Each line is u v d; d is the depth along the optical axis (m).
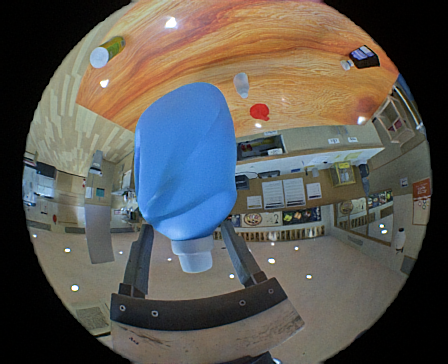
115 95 0.272
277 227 4.207
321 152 0.692
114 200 2.254
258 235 4.409
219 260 2.941
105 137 1.329
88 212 1.499
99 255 1.436
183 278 1.895
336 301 0.573
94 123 0.920
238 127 0.658
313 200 1.097
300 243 3.398
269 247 3.641
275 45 0.184
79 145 1.149
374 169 1.130
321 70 0.223
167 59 0.218
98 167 1.592
